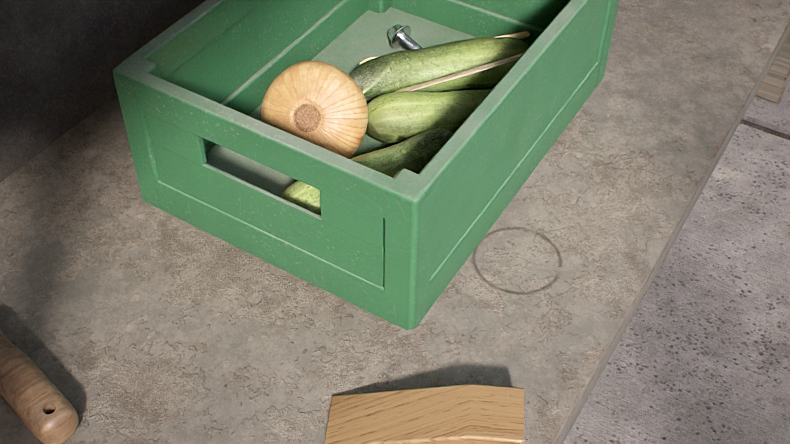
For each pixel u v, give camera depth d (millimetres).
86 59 928
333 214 657
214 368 682
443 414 627
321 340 701
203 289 734
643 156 847
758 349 978
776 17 1004
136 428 647
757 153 1192
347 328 709
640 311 1012
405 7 977
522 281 743
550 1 884
